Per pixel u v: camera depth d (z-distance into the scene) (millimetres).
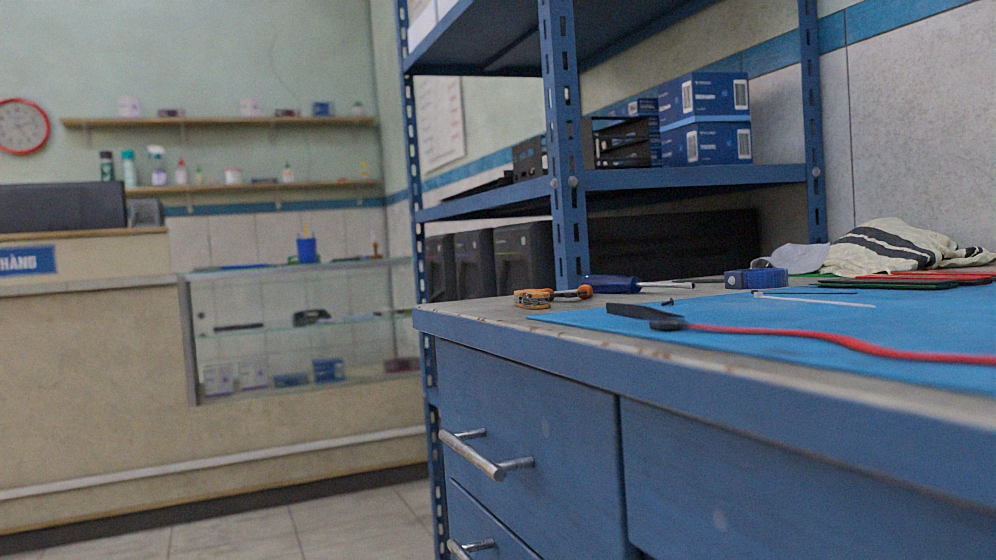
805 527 338
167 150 3989
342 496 2830
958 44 1014
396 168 4073
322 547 2347
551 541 615
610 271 1270
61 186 2652
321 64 4268
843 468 314
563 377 572
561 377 574
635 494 479
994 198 985
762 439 362
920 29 1065
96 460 2535
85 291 2512
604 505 521
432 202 3471
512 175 1483
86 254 2495
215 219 4082
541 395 609
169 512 2638
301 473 2780
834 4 1204
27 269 2435
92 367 2525
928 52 1057
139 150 3941
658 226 1313
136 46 3925
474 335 715
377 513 2617
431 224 3517
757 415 342
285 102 4201
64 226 2625
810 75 1264
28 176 3762
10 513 2448
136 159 3936
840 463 317
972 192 1013
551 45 1066
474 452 660
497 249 1370
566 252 1080
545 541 627
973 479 245
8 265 2416
